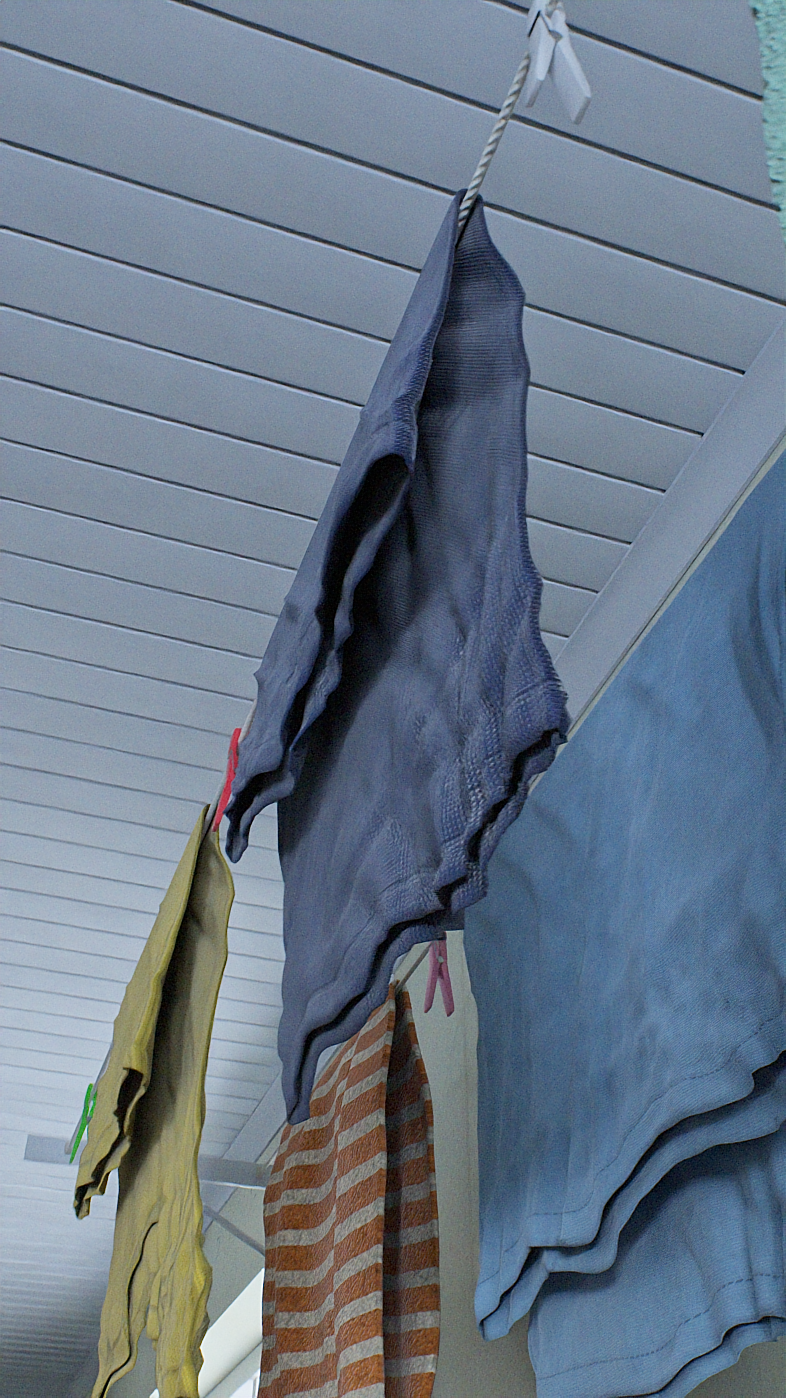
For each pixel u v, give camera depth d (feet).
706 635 2.066
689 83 2.647
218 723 4.232
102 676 4.056
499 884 2.727
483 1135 2.428
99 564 3.686
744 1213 1.784
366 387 3.222
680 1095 1.770
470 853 1.298
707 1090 1.721
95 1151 2.797
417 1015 4.873
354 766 1.782
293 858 2.005
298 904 1.894
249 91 2.664
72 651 3.968
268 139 2.742
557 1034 2.249
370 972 1.513
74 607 3.821
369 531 1.577
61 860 4.853
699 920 1.841
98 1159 2.764
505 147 2.752
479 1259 2.314
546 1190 2.128
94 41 2.589
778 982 1.591
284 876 2.035
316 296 3.027
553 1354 2.168
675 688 2.106
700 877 1.866
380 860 1.543
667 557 3.568
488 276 1.645
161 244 2.927
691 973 1.855
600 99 2.672
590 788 2.397
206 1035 2.418
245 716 4.204
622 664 3.802
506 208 2.881
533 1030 2.329
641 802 2.148
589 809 2.380
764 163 2.775
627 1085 1.981
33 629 3.894
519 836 2.683
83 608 3.825
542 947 2.399
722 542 2.114
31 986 5.615
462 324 1.715
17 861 4.862
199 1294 2.091
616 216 2.871
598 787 2.339
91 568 3.698
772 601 1.875
